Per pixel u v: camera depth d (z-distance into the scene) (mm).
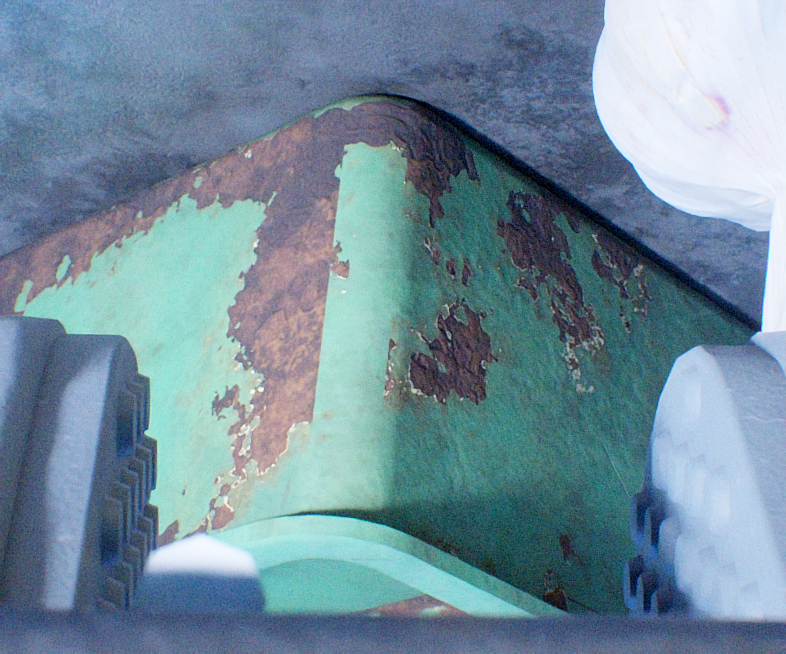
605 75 326
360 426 352
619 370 407
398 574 345
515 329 387
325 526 337
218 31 378
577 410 394
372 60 381
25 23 381
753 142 314
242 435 364
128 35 381
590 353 402
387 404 356
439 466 360
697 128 315
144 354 395
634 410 407
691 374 104
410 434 357
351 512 344
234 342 377
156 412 384
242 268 385
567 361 396
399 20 370
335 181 378
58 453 92
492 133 399
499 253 390
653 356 417
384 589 593
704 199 328
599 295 410
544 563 373
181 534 364
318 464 348
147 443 115
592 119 392
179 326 391
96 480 91
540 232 402
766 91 309
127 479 101
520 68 380
